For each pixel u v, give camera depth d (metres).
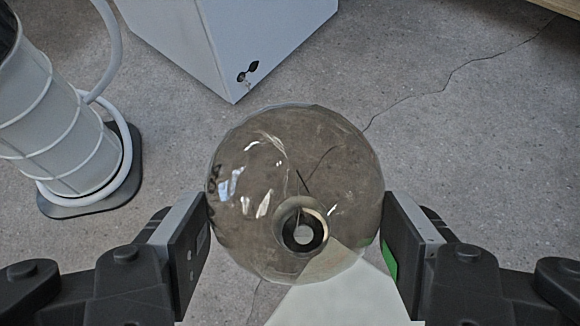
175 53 1.382
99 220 1.193
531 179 1.174
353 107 1.331
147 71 1.458
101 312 0.058
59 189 1.131
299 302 0.329
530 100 1.303
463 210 1.142
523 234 1.100
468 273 0.076
